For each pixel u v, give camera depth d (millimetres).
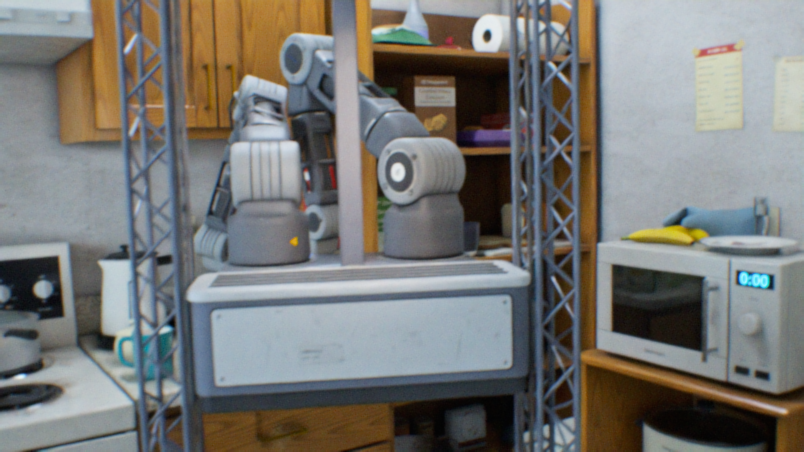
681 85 2099
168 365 1585
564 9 2377
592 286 2369
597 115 2361
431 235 1314
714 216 1803
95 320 2002
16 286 1843
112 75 1694
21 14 1447
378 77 2421
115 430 1436
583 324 2412
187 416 983
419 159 1299
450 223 1329
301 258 1316
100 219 2011
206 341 971
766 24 1877
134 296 960
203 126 1814
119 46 930
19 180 1899
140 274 960
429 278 1012
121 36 930
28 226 1917
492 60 2170
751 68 1921
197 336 974
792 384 1506
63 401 1460
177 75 1020
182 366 975
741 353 1542
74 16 1499
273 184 1289
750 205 1954
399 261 1318
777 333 1473
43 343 1875
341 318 986
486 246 2205
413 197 1317
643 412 2005
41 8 1466
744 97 1944
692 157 2088
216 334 968
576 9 995
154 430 1040
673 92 2123
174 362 1706
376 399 1008
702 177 2067
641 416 2002
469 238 2118
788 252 1599
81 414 1401
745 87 1939
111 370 1655
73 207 1973
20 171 1899
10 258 1838
